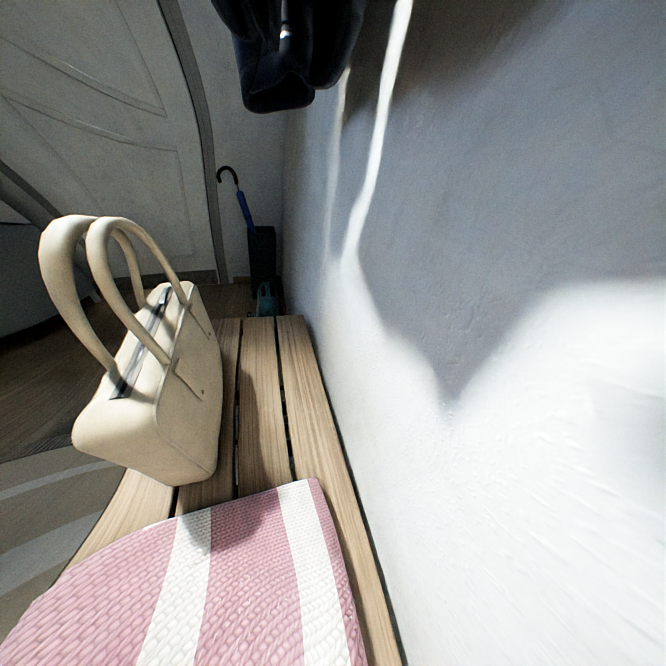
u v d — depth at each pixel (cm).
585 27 5.5
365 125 16.7
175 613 13.4
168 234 107.7
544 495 6.2
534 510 6.5
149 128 72.9
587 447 5.3
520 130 6.2
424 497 12.8
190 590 14.0
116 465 49.8
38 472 47.5
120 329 95.0
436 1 9.4
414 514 13.7
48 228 9.5
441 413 11.9
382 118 13.9
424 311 13.2
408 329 15.0
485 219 7.9
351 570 16.9
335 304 31.7
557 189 5.5
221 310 119.7
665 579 5.0
